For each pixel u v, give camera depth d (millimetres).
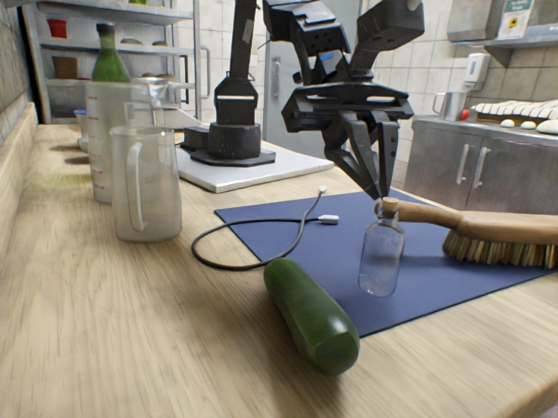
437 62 2836
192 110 2886
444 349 303
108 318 324
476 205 2002
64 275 388
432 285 392
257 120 3194
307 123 373
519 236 426
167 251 450
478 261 449
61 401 243
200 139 924
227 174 741
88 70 1893
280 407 244
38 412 235
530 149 1735
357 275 406
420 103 3018
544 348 311
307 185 745
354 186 752
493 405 253
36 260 416
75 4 1380
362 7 3346
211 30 2758
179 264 420
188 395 250
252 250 454
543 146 1690
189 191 678
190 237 490
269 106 3201
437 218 442
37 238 469
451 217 442
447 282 399
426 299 366
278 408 243
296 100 347
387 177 358
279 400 249
